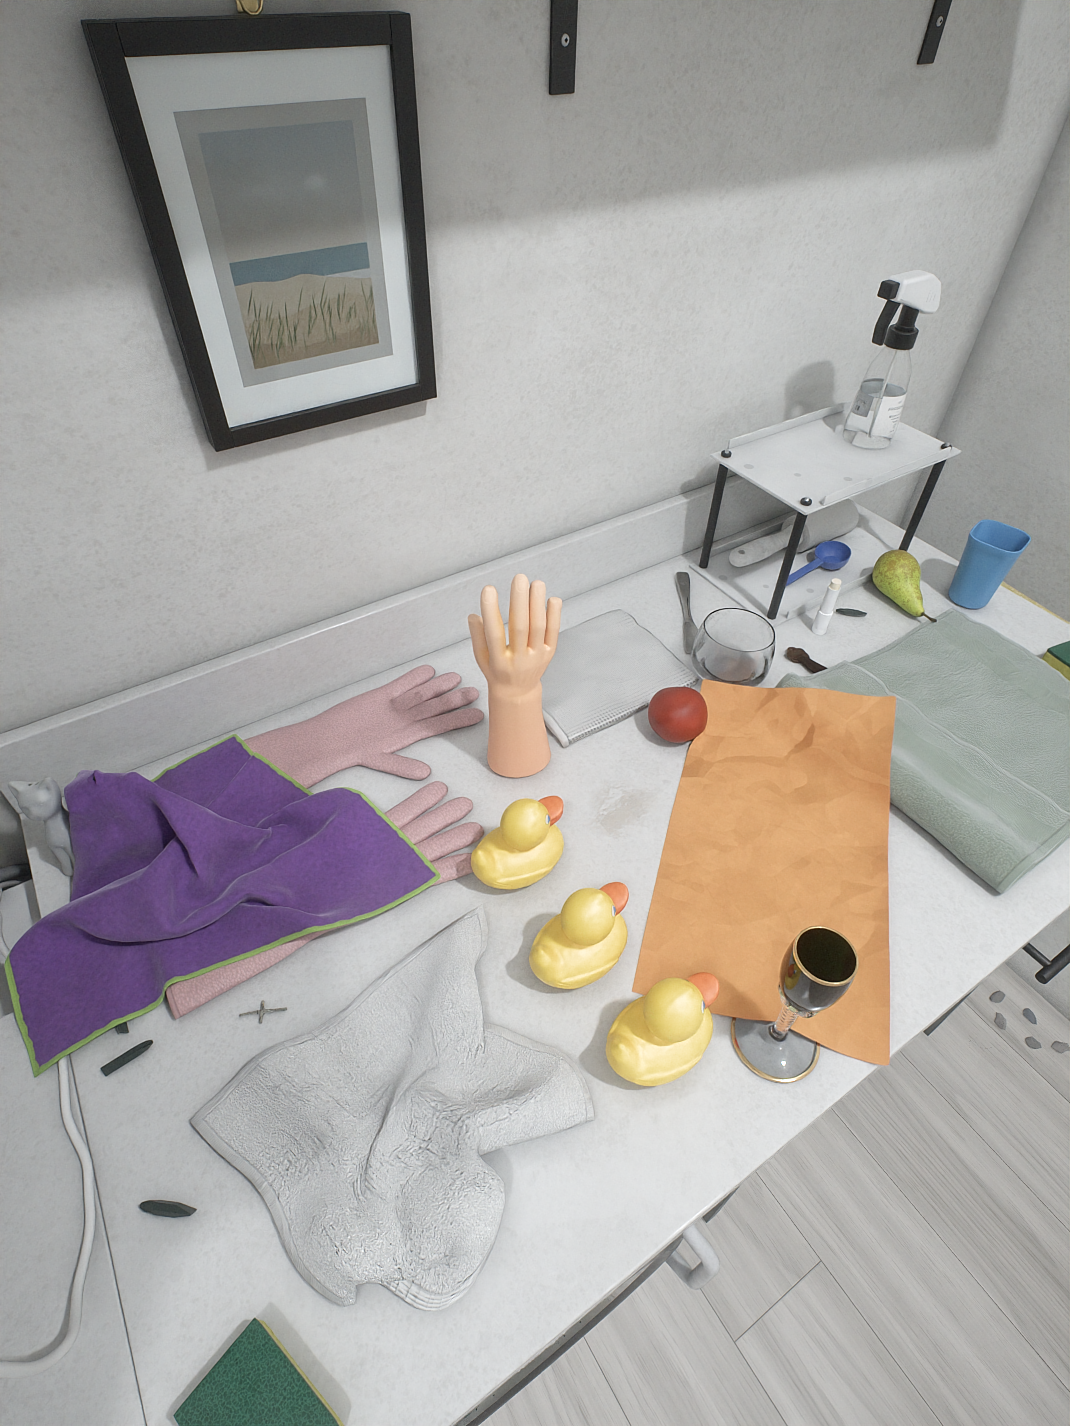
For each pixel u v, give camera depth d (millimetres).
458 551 878
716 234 803
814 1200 1307
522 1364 472
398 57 535
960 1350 1170
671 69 671
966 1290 1222
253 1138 549
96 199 514
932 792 738
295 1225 510
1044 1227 1283
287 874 691
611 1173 543
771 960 656
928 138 881
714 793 783
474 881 708
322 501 744
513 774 786
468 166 629
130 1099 573
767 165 785
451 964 617
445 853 720
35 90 467
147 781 649
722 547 1075
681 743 832
